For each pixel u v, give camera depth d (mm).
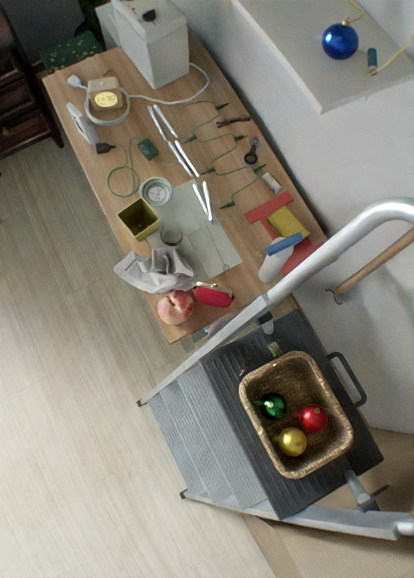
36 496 1603
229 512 1606
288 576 1215
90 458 1652
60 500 1603
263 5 636
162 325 1078
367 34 624
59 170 1997
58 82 1281
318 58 606
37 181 1980
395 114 719
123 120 1243
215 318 1085
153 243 1138
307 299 1632
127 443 1671
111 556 1546
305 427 820
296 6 637
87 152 1212
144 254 1130
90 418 1695
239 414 868
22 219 1926
